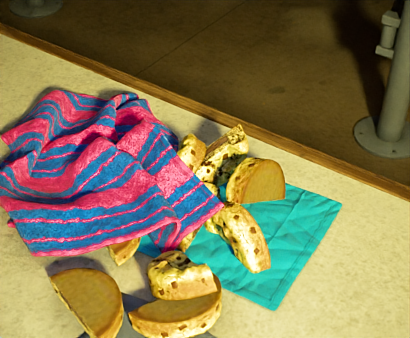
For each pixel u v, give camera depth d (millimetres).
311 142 2119
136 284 690
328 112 2243
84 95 932
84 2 2824
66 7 2788
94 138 824
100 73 993
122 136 834
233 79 2389
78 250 701
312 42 2594
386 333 648
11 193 745
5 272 700
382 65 2473
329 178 820
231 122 905
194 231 733
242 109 2250
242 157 783
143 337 639
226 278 695
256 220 759
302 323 656
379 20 2736
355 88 2355
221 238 738
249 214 700
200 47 2555
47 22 2689
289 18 2740
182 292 620
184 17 2735
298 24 2702
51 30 2640
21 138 818
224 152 776
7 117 906
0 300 672
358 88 2355
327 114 2235
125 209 725
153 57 2496
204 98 2297
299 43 2587
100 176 762
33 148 799
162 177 731
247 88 2347
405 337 645
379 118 2101
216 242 733
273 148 863
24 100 937
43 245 701
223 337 642
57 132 871
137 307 665
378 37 2630
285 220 761
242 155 781
